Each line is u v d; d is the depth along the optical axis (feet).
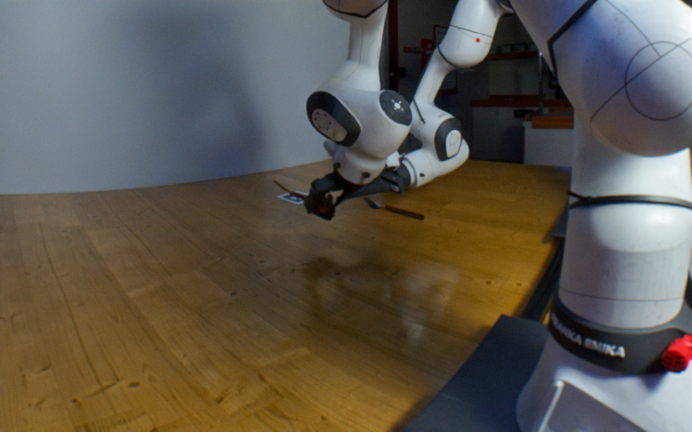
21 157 2.621
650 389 0.424
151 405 0.819
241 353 1.191
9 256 1.562
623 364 0.492
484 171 4.248
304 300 1.656
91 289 1.485
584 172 0.863
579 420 0.489
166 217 2.685
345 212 3.065
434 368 1.072
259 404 0.900
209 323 1.387
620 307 0.567
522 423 0.618
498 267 1.867
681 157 0.705
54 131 2.877
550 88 12.849
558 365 0.619
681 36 0.492
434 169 2.768
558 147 6.574
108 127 3.244
